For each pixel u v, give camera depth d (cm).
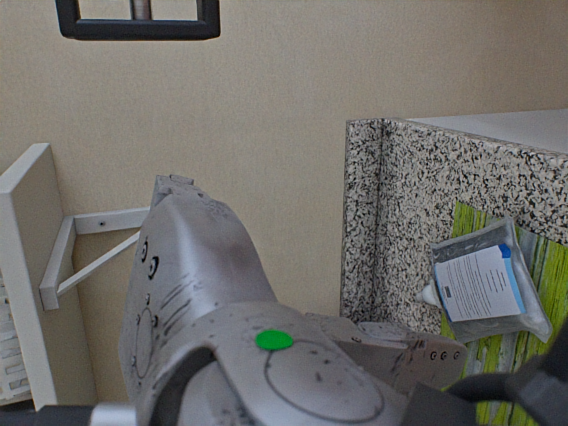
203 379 9.7
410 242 59.2
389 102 63.4
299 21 55.8
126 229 56.9
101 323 59.7
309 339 10.9
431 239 54.8
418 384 10.4
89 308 58.5
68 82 49.6
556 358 7.5
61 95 49.8
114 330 60.6
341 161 63.8
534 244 40.3
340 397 8.8
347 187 63.6
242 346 10.4
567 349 7.2
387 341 16.7
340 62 59.2
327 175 63.8
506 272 40.7
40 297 37.0
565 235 37.4
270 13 54.4
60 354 41.9
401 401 10.6
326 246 67.5
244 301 13.5
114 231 56.5
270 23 54.7
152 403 11.2
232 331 11.0
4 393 41.1
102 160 53.4
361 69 60.4
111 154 53.5
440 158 51.4
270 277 66.0
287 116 59.1
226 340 10.7
